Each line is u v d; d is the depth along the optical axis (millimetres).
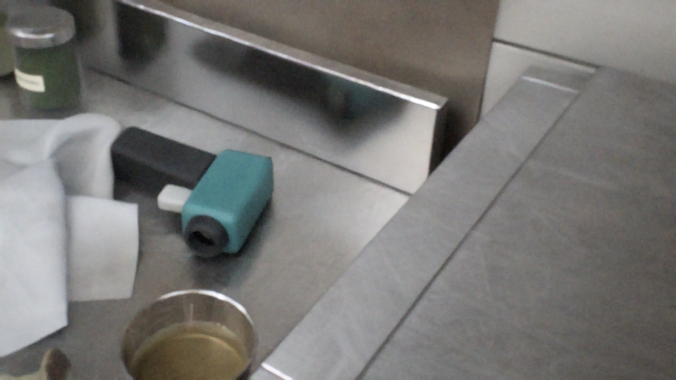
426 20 711
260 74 803
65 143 807
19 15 845
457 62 713
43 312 638
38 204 712
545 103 610
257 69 802
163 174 740
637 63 632
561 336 398
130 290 668
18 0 970
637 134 532
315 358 420
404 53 739
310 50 800
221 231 679
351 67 755
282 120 816
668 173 499
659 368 384
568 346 393
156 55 878
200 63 845
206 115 877
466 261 438
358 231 727
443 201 520
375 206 755
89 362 612
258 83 811
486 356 388
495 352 390
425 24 713
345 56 779
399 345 392
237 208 686
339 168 801
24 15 845
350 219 740
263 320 644
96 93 911
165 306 604
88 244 698
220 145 833
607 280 428
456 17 693
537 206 475
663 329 402
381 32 743
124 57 910
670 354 390
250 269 689
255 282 677
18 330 633
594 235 455
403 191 773
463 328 401
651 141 526
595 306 413
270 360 419
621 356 389
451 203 518
